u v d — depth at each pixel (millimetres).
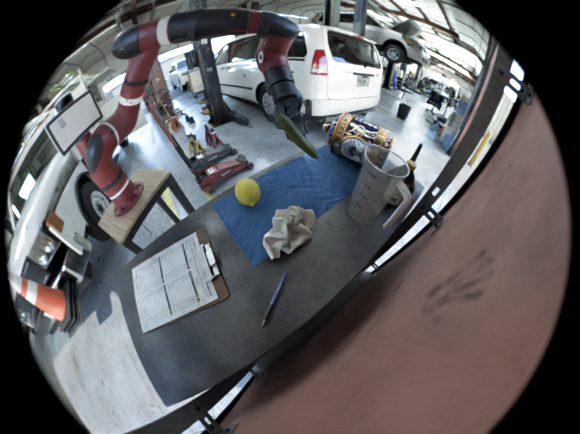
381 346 254
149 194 580
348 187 554
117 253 1373
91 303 1016
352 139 506
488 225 169
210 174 1667
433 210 530
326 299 379
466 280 162
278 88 356
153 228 1536
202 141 2384
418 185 576
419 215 607
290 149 2115
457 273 202
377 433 71
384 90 4938
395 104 3806
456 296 164
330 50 1187
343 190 547
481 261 147
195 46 1292
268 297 384
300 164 616
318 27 990
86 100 173
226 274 412
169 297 369
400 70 4704
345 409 148
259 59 317
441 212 542
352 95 1810
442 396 59
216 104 2351
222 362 301
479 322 87
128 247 507
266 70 336
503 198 140
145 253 438
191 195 1748
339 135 521
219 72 2582
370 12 3306
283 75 336
